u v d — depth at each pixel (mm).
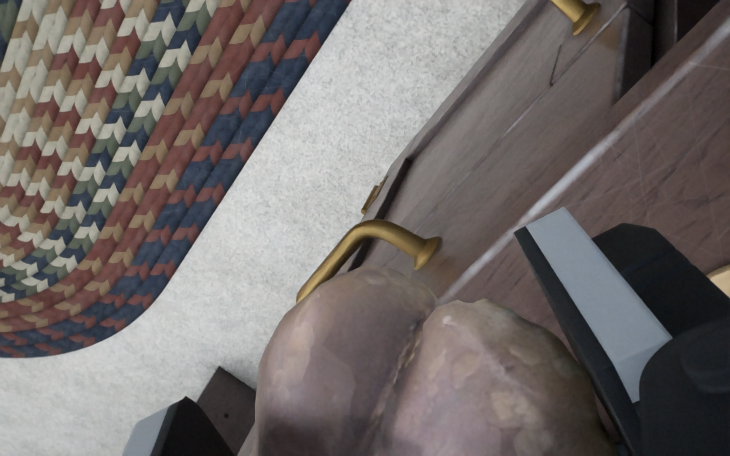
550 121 386
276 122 1013
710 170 281
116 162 1128
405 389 93
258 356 1270
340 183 1035
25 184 1207
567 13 456
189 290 1234
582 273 80
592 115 330
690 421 54
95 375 1431
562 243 88
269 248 1135
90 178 1159
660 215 297
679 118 274
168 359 1343
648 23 397
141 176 1128
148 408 1438
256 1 923
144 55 1012
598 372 66
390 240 439
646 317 69
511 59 669
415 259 439
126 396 1438
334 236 1087
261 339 1245
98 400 1472
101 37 1018
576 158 302
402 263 490
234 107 1013
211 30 962
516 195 356
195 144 1066
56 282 1317
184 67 1006
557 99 402
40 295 1347
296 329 104
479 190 428
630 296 73
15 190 1221
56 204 1210
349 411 97
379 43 911
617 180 294
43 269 1308
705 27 267
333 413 97
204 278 1209
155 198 1142
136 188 1142
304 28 923
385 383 97
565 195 304
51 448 1615
